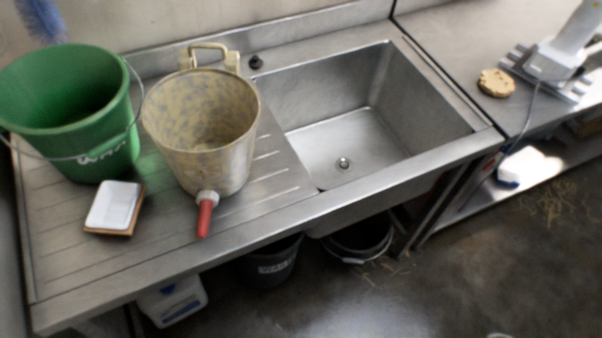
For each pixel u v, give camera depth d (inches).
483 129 43.24
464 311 67.38
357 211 45.89
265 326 63.84
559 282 71.55
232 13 43.44
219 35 43.98
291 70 47.45
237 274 68.42
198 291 59.07
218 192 34.39
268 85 47.63
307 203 36.33
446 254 73.21
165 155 30.63
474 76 48.14
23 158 37.09
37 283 30.64
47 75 34.11
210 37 43.66
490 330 65.85
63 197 35.03
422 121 50.61
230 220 34.82
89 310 29.92
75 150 30.85
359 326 64.81
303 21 47.75
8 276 30.72
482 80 46.40
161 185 36.40
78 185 35.83
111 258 32.16
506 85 46.16
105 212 33.43
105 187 33.90
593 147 80.36
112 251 32.50
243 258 56.33
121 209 33.58
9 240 33.07
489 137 42.55
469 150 41.30
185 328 62.86
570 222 79.03
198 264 32.40
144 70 43.14
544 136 79.27
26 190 35.19
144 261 32.28
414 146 53.84
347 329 64.41
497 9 56.96
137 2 37.88
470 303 68.24
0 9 33.22
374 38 51.12
